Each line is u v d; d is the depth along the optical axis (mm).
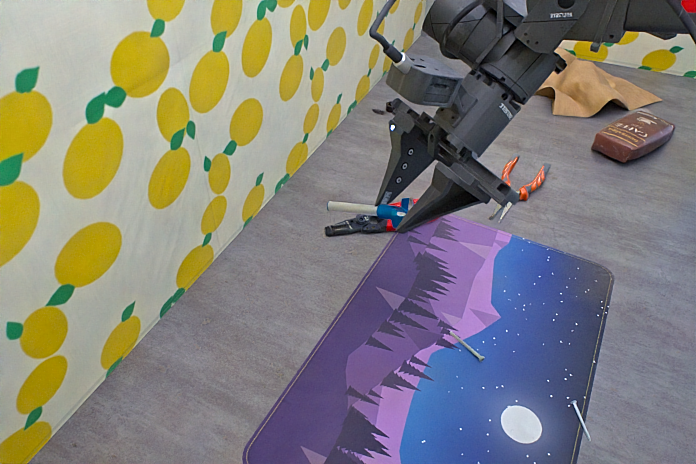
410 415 573
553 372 615
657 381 608
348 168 923
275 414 572
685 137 1008
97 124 484
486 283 719
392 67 410
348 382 602
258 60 700
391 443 549
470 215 829
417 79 387
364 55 1052
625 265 749
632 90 1128
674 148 979
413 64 392
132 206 560
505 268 741
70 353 541
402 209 501
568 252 768
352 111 1075
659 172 921
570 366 621
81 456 538
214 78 624
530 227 809
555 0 373
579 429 562
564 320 672
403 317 674
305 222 814
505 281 722
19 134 416
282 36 739
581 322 670
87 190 497
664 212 838
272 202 850
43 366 512
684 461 539
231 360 625
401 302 693
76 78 449
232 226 769
